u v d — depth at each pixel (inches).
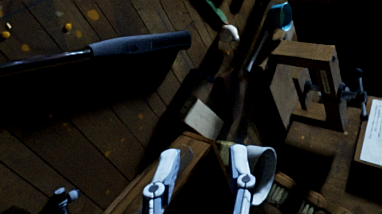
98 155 15.37
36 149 12.89
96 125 15.23
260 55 30.19
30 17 12.56
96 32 15.09
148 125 18.12
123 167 16.68
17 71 11.59
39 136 12.98
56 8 13.43
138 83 17.40
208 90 23.05
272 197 28.36
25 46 12.43
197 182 21.74
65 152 13.95
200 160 17.88
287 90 34.21
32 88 12.70
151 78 18.21
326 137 35.20
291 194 28.31
